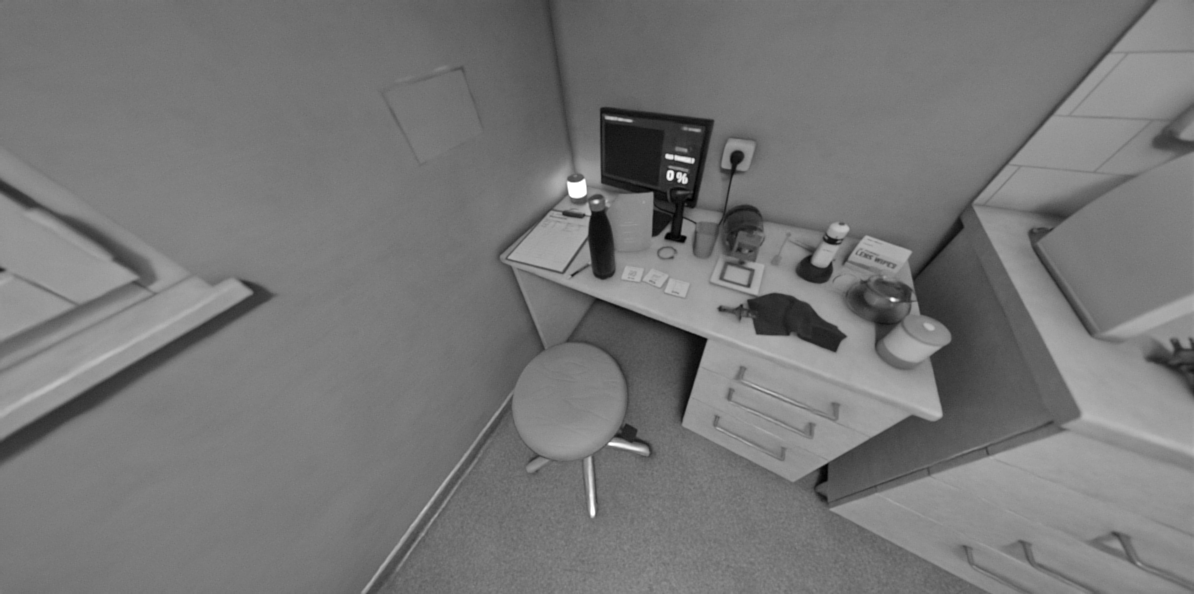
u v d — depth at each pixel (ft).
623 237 2.993
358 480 2.619
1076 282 1.650
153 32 1.221
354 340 2.253
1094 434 1.291
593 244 2.555
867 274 2.580
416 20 2.011
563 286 4.583
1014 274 1.824
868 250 2.482
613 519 3.436
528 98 3.065
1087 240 1.669
